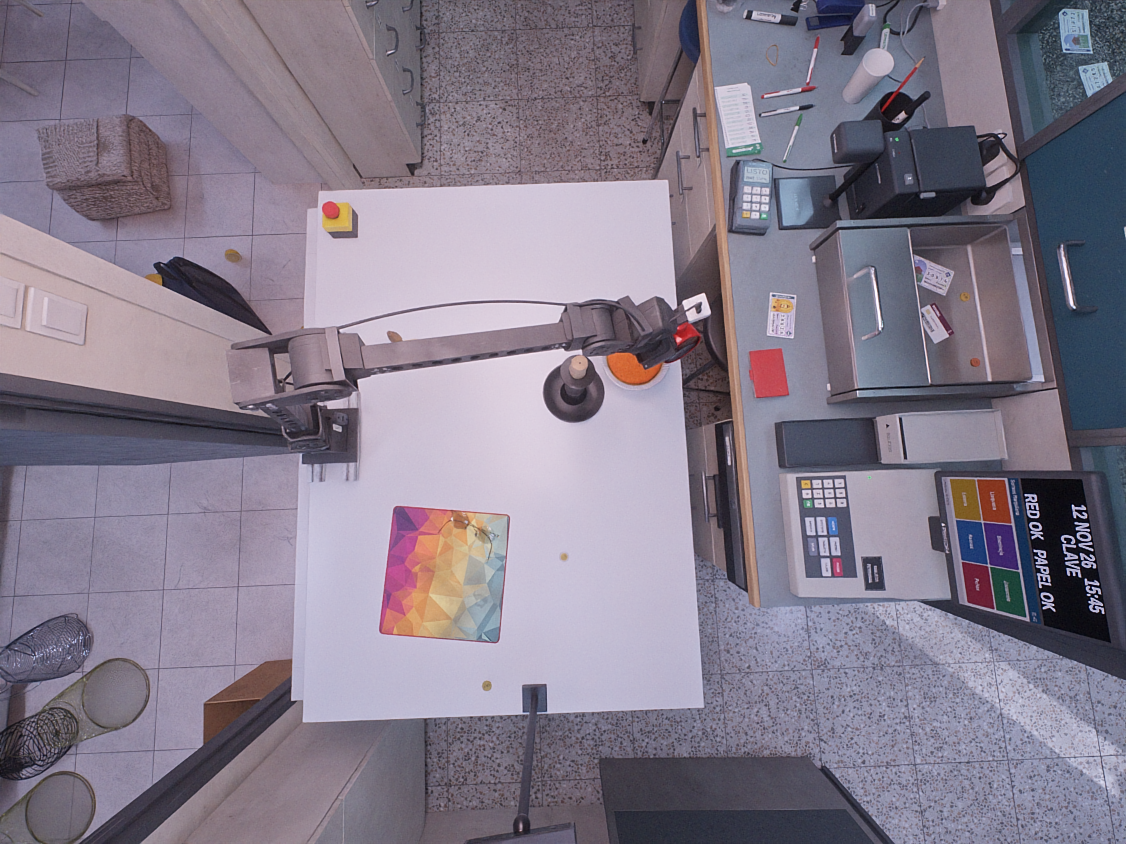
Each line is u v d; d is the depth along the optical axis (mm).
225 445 1259
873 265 848
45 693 1691
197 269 1562
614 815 1387
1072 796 1649
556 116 1970
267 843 894
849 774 1658
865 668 1701
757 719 1680
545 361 1034
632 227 1072
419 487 1000
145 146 1828
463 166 1942
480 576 977
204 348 1030
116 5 1182
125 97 1981
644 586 975
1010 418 876
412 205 1079
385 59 1484
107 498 1776
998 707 1685
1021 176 837
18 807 1606
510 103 1977
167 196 1904
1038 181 797
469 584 975
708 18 1013
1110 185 696
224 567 1745
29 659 1705
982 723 1678
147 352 885
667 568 980
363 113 1589
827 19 1005
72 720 1653
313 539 987
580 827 1544
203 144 1955
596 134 1960
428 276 1058
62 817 1641
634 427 1016
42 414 782
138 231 1907
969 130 835
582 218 1075
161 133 1961
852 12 980
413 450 1010
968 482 715
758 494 889
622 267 1060
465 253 1065
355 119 1615
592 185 1085
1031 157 807
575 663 957
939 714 1682
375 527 990
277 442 1436
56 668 1702
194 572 1743
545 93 1983
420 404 1022
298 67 1400
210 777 997
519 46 2010
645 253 1065
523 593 974
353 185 1852
